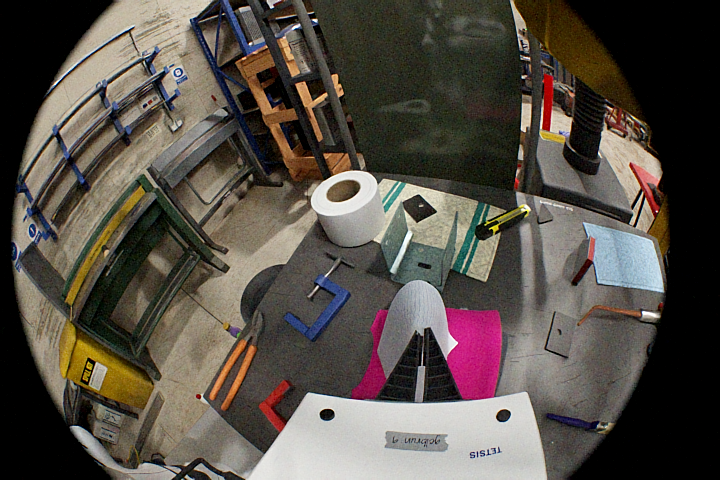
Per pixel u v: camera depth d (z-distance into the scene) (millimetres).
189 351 1498
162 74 1272
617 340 186
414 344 157
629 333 168
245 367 425
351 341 424
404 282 467
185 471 51
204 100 1938
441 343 247
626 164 1186
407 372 131
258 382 409
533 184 692
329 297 500
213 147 1897
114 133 1220
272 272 938
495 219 465
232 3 1422
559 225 415
